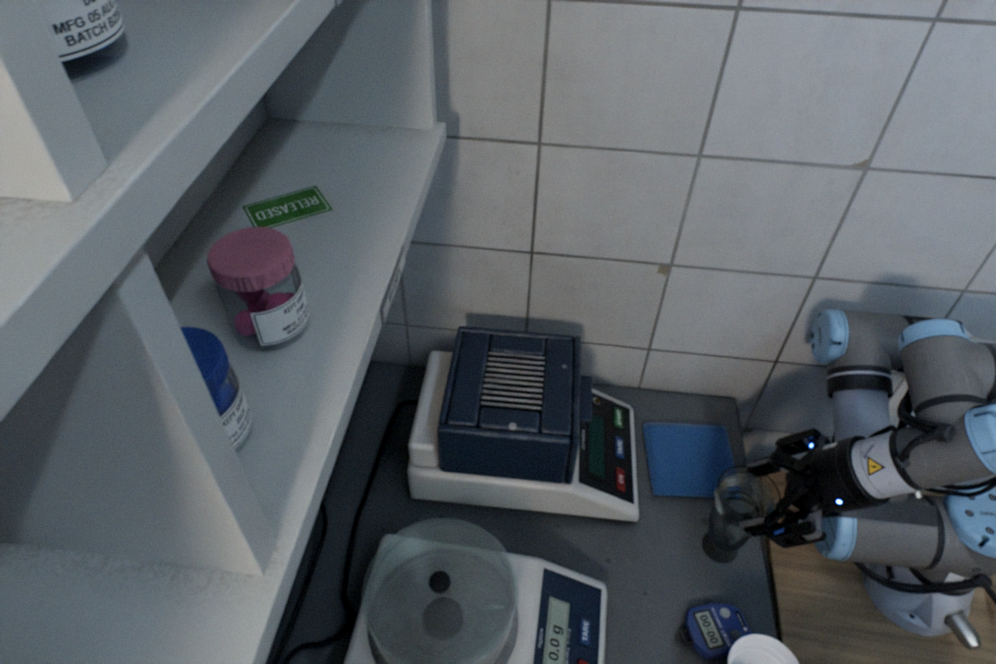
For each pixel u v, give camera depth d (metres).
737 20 0.716
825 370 1.063
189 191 0.583
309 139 0.691
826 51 0.726
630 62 0.760
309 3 0.321
